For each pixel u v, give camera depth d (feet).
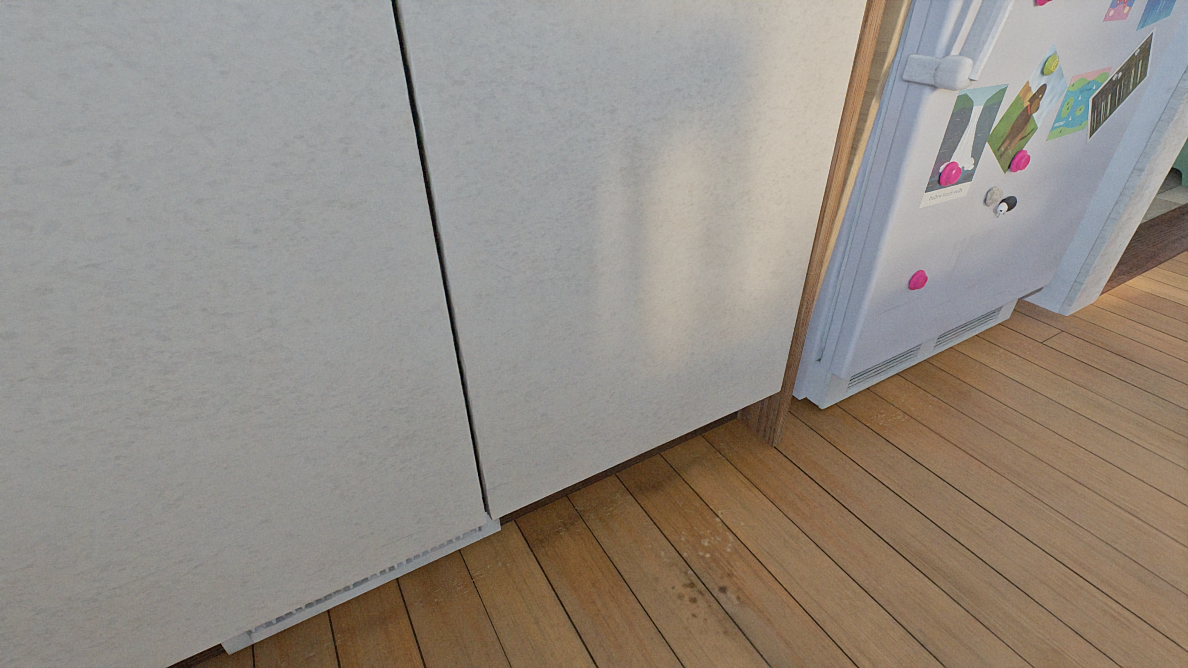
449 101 1.356
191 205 1.197
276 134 1.212
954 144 2.367
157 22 1.035
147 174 1.135
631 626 2.207
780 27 1.735
